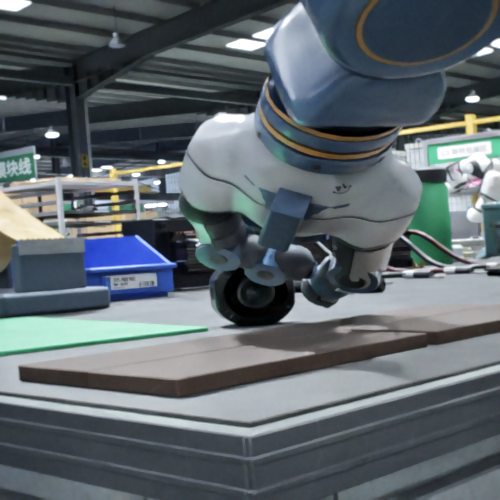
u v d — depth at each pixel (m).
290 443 0.239
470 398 0.301
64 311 0.729
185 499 0.246
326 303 0.498
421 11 0.291
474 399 0.303
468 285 0.825
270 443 0.234
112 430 0.266
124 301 0.852
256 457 0.230
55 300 0.722
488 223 1.490
